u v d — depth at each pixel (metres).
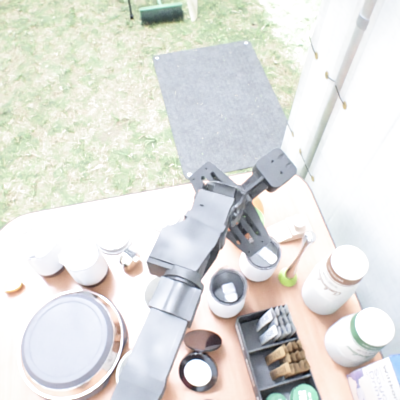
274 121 2.004
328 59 0.899
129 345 0.742
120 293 0.794
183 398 0.695
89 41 2.343
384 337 0.604
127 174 1.845
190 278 0.399
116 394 0.347
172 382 0.709
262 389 0.656
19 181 1.828
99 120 2.021
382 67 0.713
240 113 2.033
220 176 0.575
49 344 0.681
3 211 1.745
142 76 2.187
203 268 0.432
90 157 1.898
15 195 1.788
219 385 0.706
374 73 0.740
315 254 0.835
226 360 0.727
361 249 0.916
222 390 0.701
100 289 0.799
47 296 0.792
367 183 0.836
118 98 2.101
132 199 0.909
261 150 1.908
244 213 0.580
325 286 0.676
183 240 0.426
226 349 0.737
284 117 2.018
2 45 2.310
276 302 0.783
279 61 2.244
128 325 0.761
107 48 2.312
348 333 0.641
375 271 0.873
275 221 0.877
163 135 1.966
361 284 0.949
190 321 0.386
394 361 0.546
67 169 1.862
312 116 1.042
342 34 0.822
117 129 1.988
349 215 0.943
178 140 1.944
